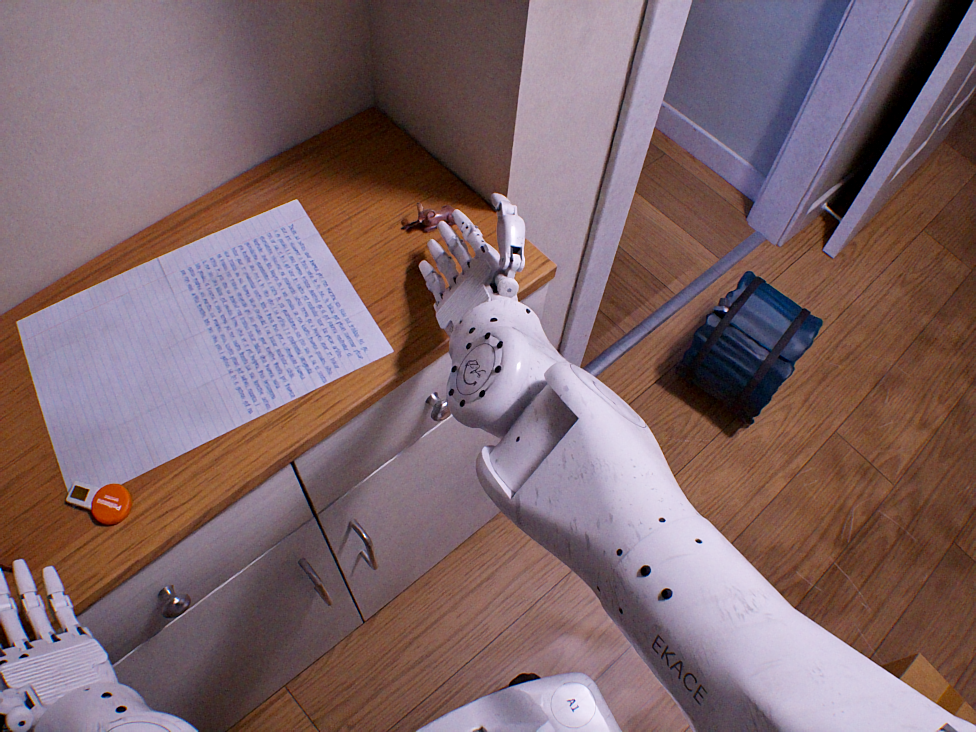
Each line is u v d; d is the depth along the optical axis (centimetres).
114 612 65.1
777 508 158.9
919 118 153.7
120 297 74.2
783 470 163.8
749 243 197.7
